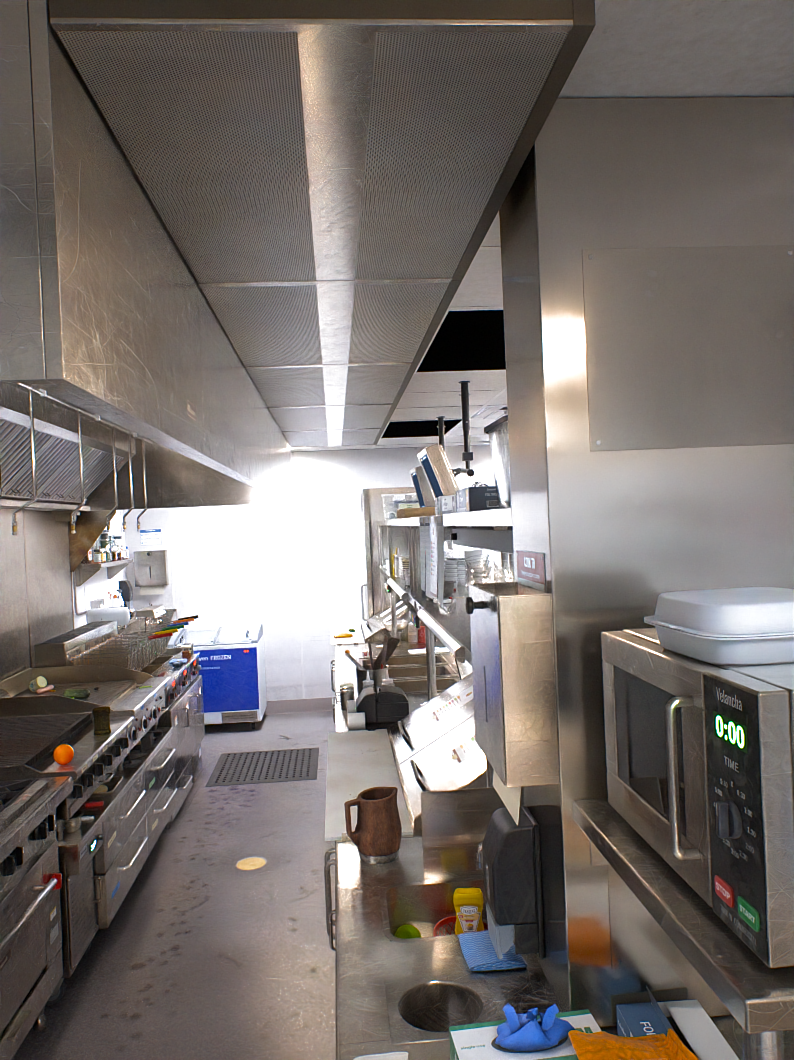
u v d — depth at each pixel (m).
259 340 2.674
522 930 1.597
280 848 4.613
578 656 1.436
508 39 1.052
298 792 5.572
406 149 1.350
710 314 1.449
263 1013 3.051
